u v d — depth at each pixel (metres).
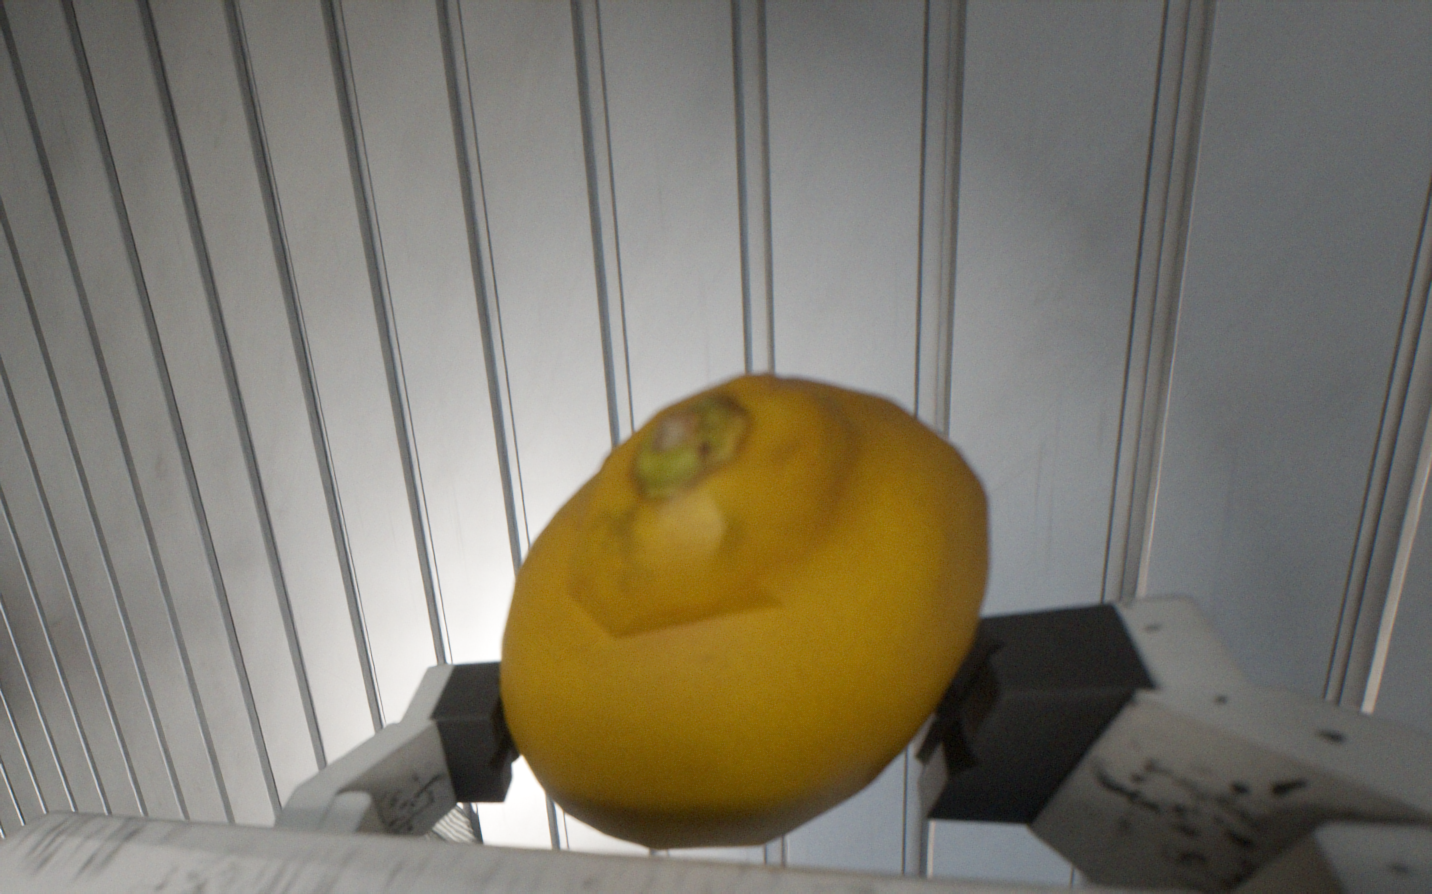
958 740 0.064
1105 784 0.054
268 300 0.358
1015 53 0.203
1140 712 0.050
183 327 0.391
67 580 0.530
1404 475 0.195
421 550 0.365
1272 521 0.208
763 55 0.231
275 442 0.386
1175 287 0.203
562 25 0.256
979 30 0.205
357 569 0.386
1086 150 0.202
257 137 0.337
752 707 0.052
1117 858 0.055
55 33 0.369
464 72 0.286
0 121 0.409
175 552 0.457
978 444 0.236
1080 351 0.217
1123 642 0.054
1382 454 0.199
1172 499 0.217
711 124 0.244
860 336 0.242
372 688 0.420
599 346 0.286
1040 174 0.208
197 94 0.339
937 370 0.242
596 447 0.300
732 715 0.053
